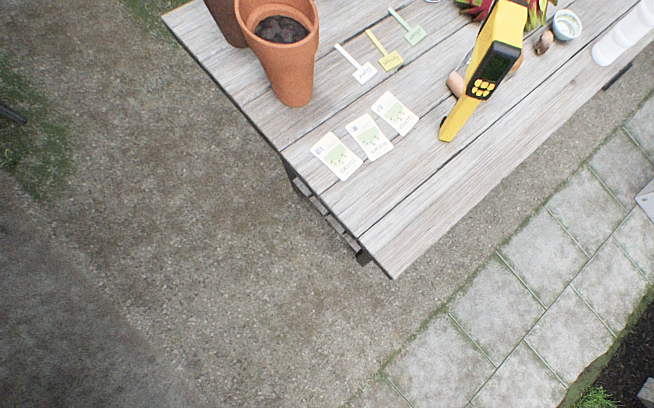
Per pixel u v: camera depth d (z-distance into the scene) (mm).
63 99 1082
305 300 1163
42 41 1094
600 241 1510
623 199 1584
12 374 941
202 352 1063
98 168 1075
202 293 1089
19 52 1073
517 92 542
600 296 1462
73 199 1044
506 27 316
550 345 1364
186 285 1082
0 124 1031
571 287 1433
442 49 519
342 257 1218
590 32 603
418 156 480
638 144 1664
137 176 1098
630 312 1487
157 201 1101
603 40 569
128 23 1168
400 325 1229
